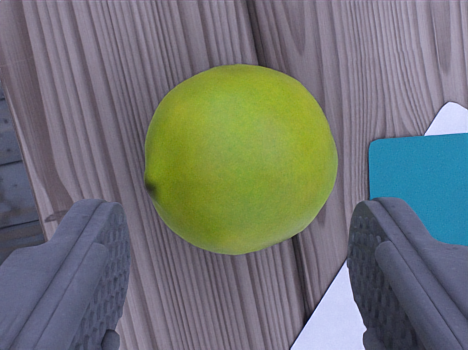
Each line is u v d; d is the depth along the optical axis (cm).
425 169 19.6
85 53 18.3
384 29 18.8
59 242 8.3
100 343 8.9
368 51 18.9
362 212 10.3
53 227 19.3
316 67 18.9
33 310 6.6
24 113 18.6
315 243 20.0
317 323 20.4
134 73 18.6
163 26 18.3
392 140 19.3
